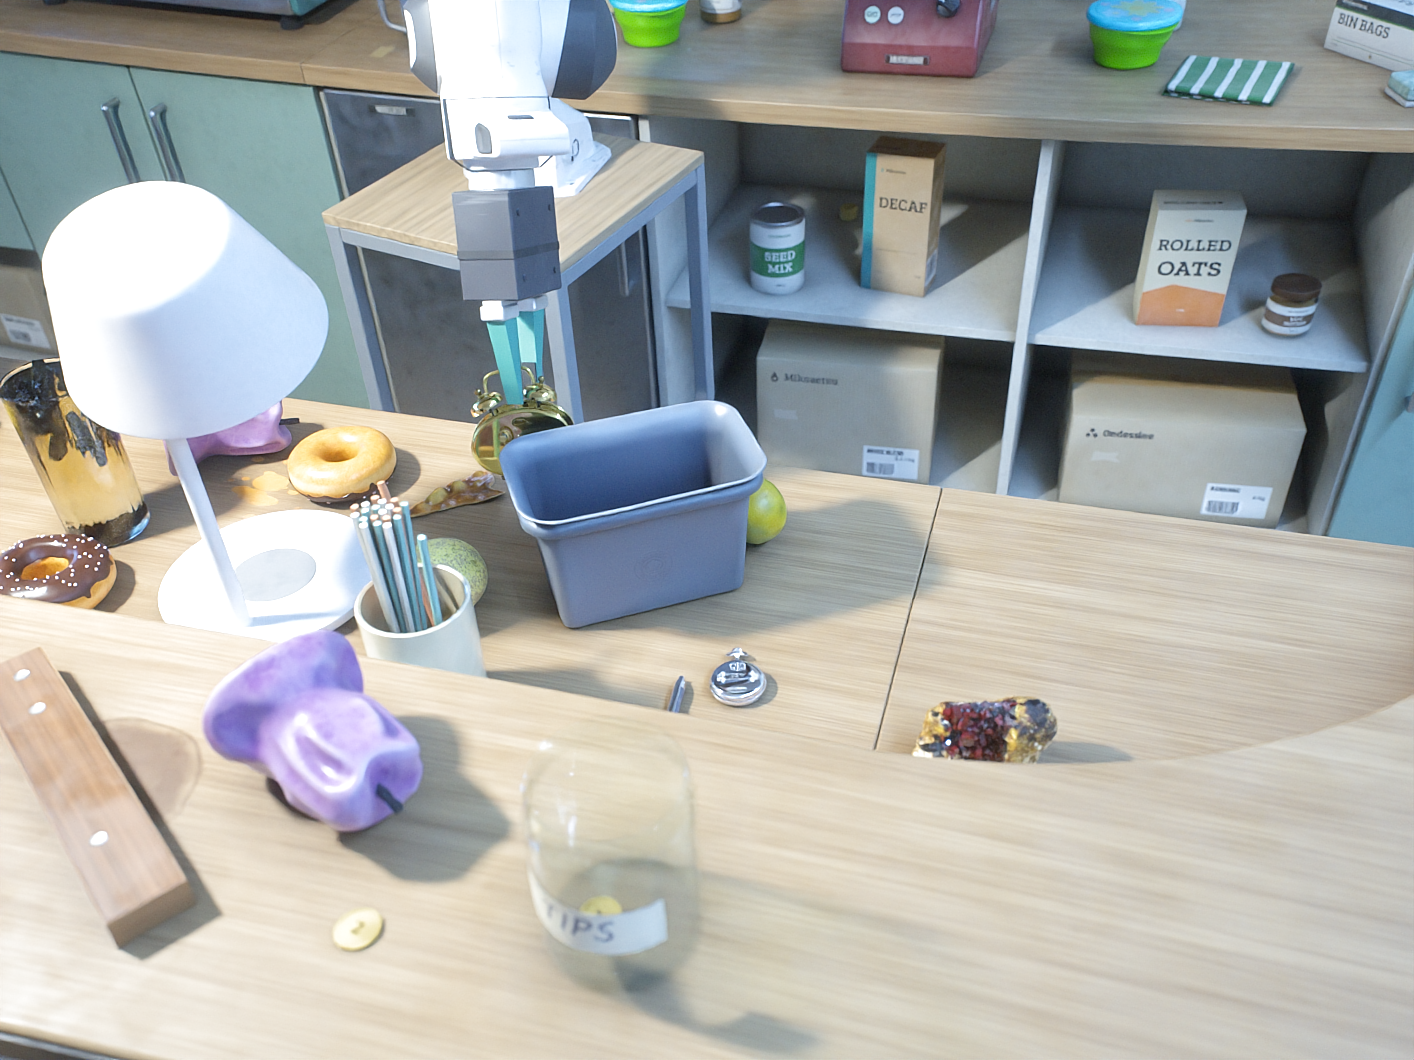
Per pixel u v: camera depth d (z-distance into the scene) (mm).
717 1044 676
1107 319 2327
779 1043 675
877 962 709
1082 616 1137
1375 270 2273
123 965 730
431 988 708
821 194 2791
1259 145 1961
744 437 1131
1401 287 2071
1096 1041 672
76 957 736
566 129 1070
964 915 730
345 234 1816
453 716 863
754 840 774
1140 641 1110
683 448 1179
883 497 1282
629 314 2460
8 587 1159
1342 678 1071
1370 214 2400
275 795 817
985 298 2407
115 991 718
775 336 2555
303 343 1023
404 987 709
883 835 774
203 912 753
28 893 770
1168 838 767
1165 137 1987
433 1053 679
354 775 746
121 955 735
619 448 1161
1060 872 751
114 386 977
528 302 1183
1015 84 2125
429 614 1042
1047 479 2619
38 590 1155
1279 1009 685
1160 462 2428
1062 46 2246
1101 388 2469
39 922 755
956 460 2683
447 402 2719
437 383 2695
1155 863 754
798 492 1294
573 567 1097
